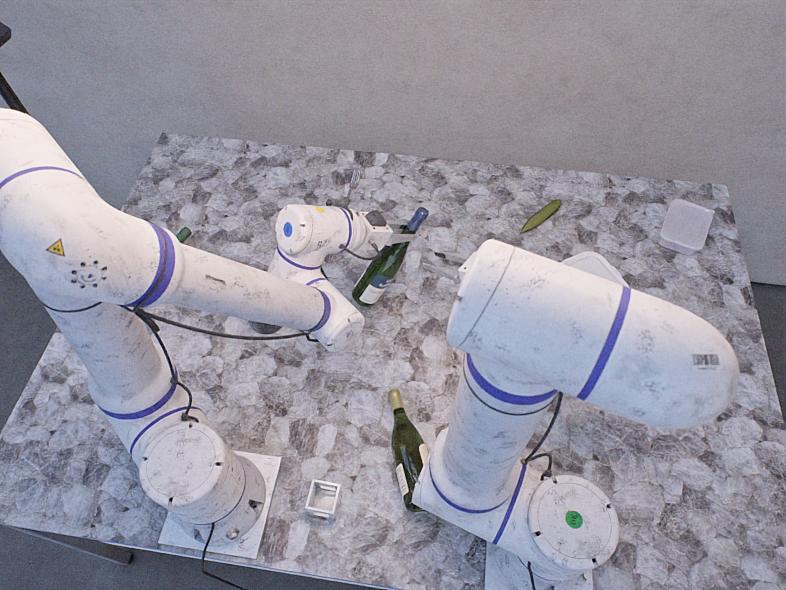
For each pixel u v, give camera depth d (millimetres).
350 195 1777
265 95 2122
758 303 2538
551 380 534
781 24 1618
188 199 1777
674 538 1219
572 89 1899
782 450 1319
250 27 1892
